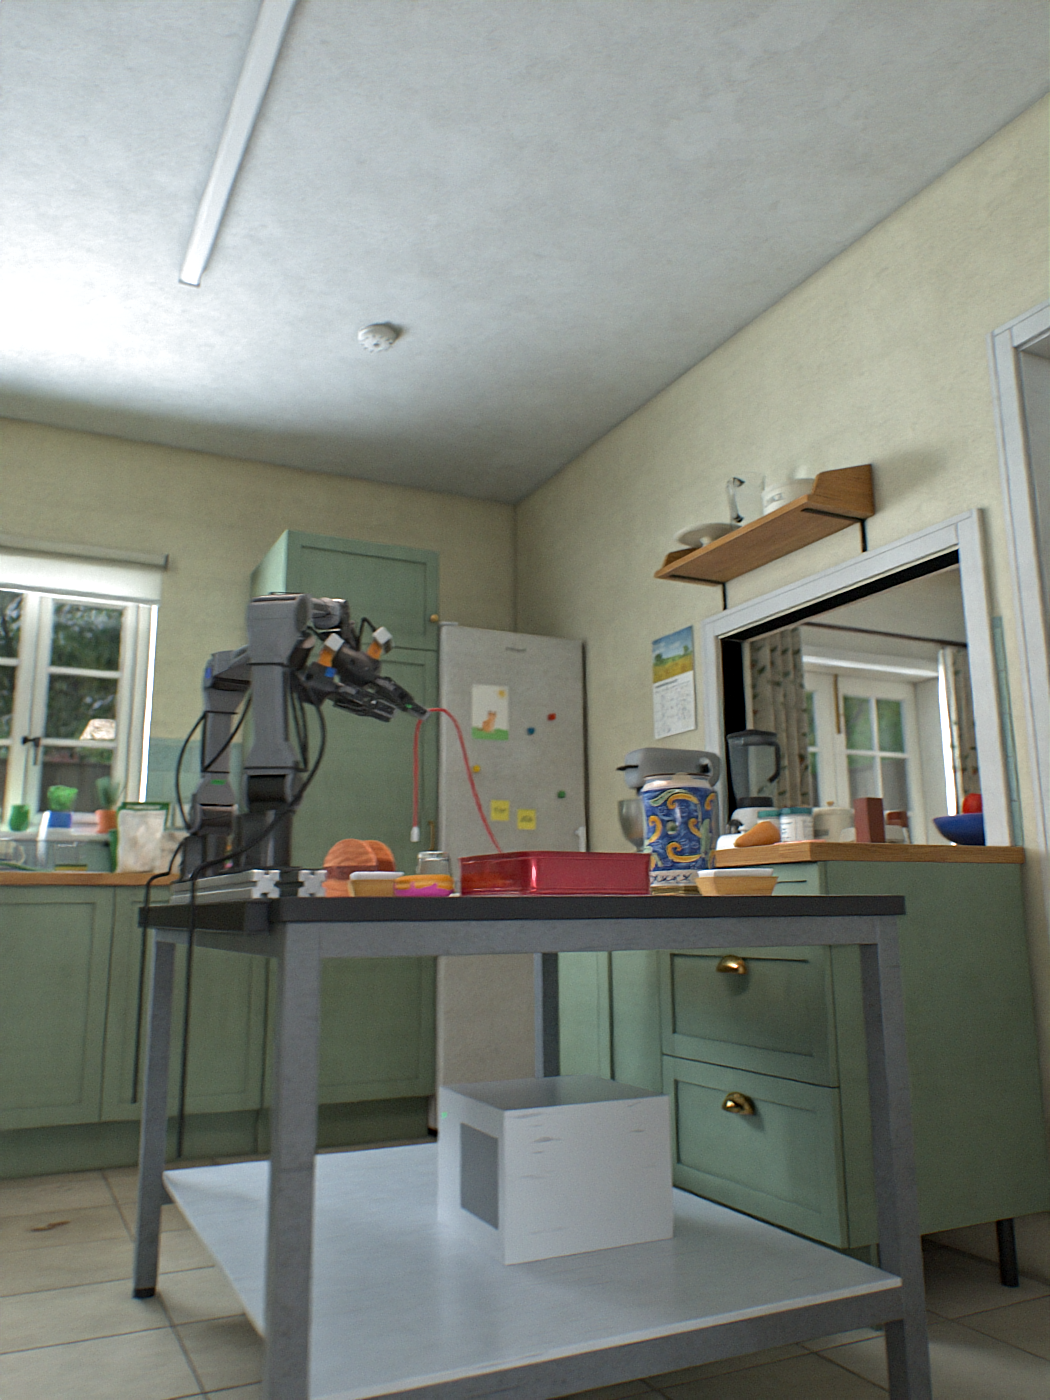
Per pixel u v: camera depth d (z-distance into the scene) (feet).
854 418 10.023
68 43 7.791
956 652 19.821
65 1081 10.866
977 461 8.682
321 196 9.497
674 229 10.003
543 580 15.642
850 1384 5.874
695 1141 8.083
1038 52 7.949
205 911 5.246
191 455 14.644
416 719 13.223
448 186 9.382
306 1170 4.172
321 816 12.473
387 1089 12.196
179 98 8.333
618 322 11.581
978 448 8.684
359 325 11.594
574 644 14.210
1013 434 8.322
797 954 7.209
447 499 16.273
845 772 19.741
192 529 14.460
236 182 9.303
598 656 13.998
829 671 19.842
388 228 9.952
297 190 9.415
